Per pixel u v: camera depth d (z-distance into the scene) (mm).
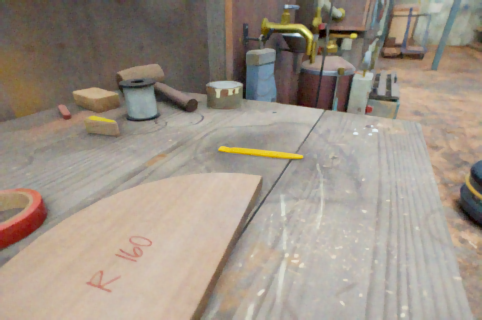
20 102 582
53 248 227
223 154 416
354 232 269
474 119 2983
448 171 2004
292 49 878
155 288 194
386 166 384
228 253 237
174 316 176
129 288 194
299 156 402
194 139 465
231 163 392
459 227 1482
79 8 649
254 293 211
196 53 1098
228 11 609
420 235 265
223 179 320
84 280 200
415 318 193
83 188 337
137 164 390
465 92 3996
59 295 189
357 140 462
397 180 352
